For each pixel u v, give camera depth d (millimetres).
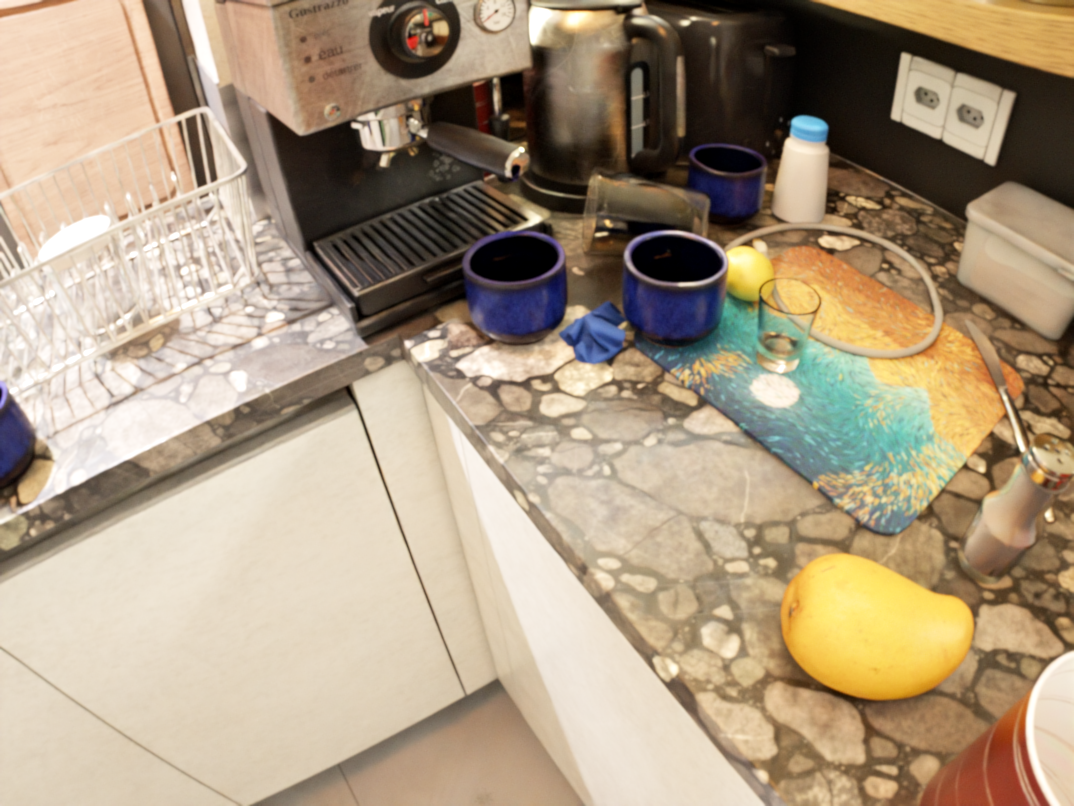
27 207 693
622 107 617
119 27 663
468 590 894
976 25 422
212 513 578
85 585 535
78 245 471
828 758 288
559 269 493
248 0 401
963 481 402
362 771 1112
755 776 294
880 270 590
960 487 399
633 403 481
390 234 592
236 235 732
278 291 630
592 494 425
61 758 643
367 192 605
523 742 1143
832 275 580
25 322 656
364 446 636
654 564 384
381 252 570
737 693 321
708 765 387
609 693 518
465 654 1003
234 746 823
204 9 569
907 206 687
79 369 572
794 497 409
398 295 548
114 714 653
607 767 662
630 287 489
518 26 472
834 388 472
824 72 738
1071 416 433
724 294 487
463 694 1091
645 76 607
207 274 629
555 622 570
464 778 1098
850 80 710
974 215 512
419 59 429
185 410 513
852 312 538
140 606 589
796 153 612
